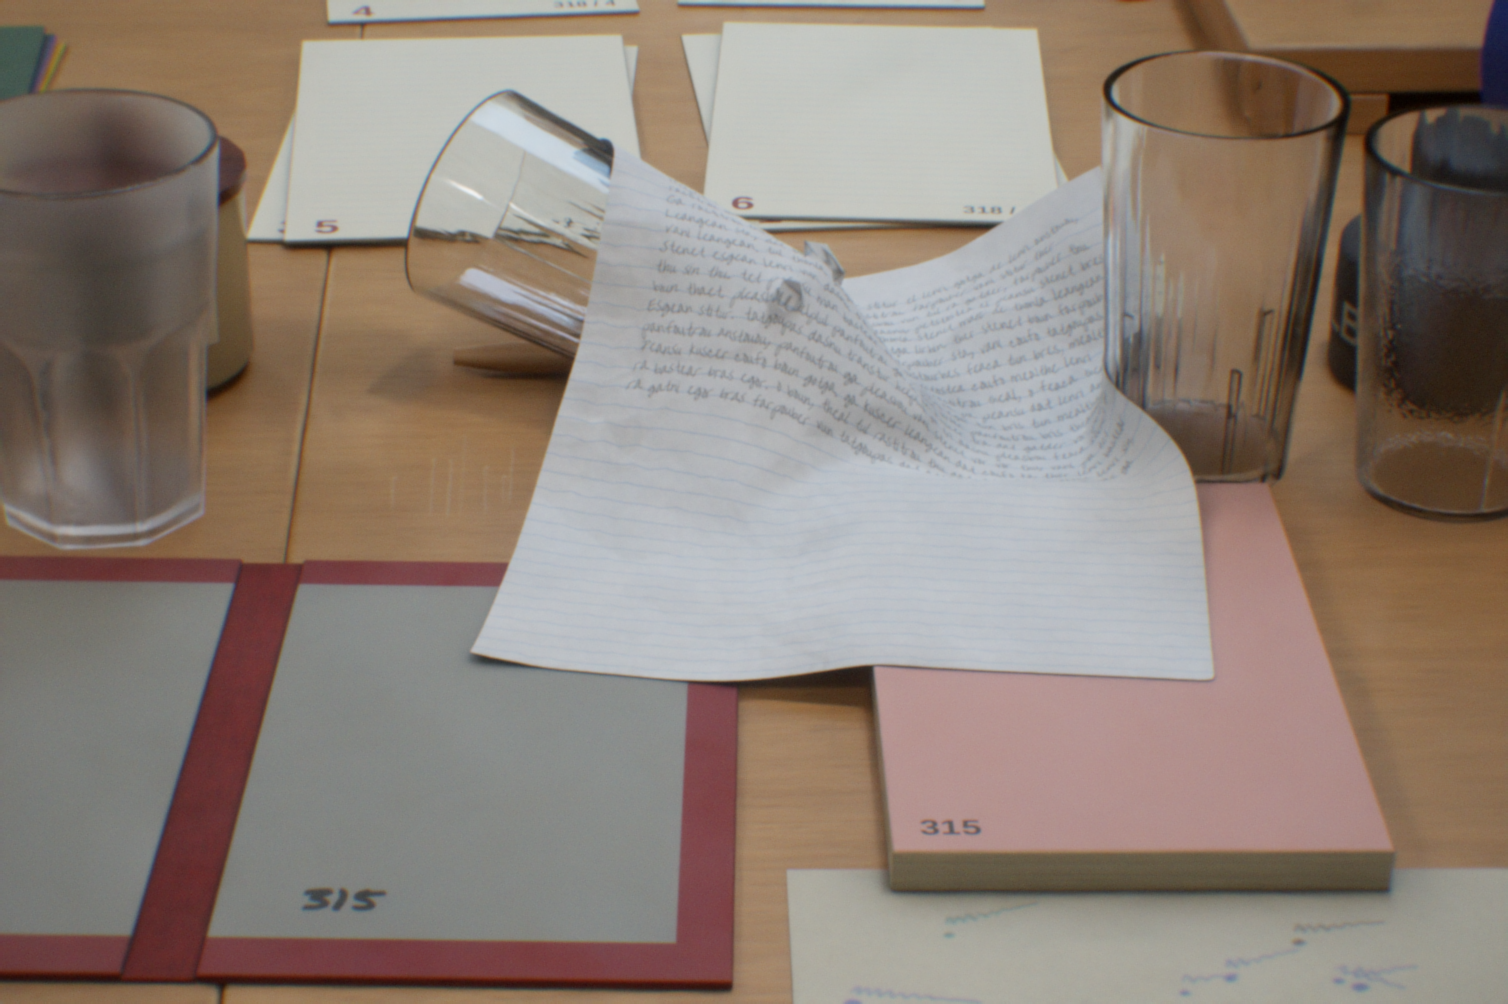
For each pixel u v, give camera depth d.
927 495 1.036
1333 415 1.123
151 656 0.965
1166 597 0.982
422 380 1.138
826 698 0.955
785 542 1.024
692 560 1.019
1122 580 0.991
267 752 0.920
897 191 1.280
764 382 1.057
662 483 1.043
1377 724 0.946
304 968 0.831
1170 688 0.936
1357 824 0.875
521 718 0.938
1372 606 1.007
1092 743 0.910
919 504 1.030
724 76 1.389
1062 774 0.895
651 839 0.884
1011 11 1.479
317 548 1.031
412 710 0.941
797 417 1.057
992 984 0.832
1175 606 0.977
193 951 0.839
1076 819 0.876
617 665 0.963
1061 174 1.304
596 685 0.954
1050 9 1.482
